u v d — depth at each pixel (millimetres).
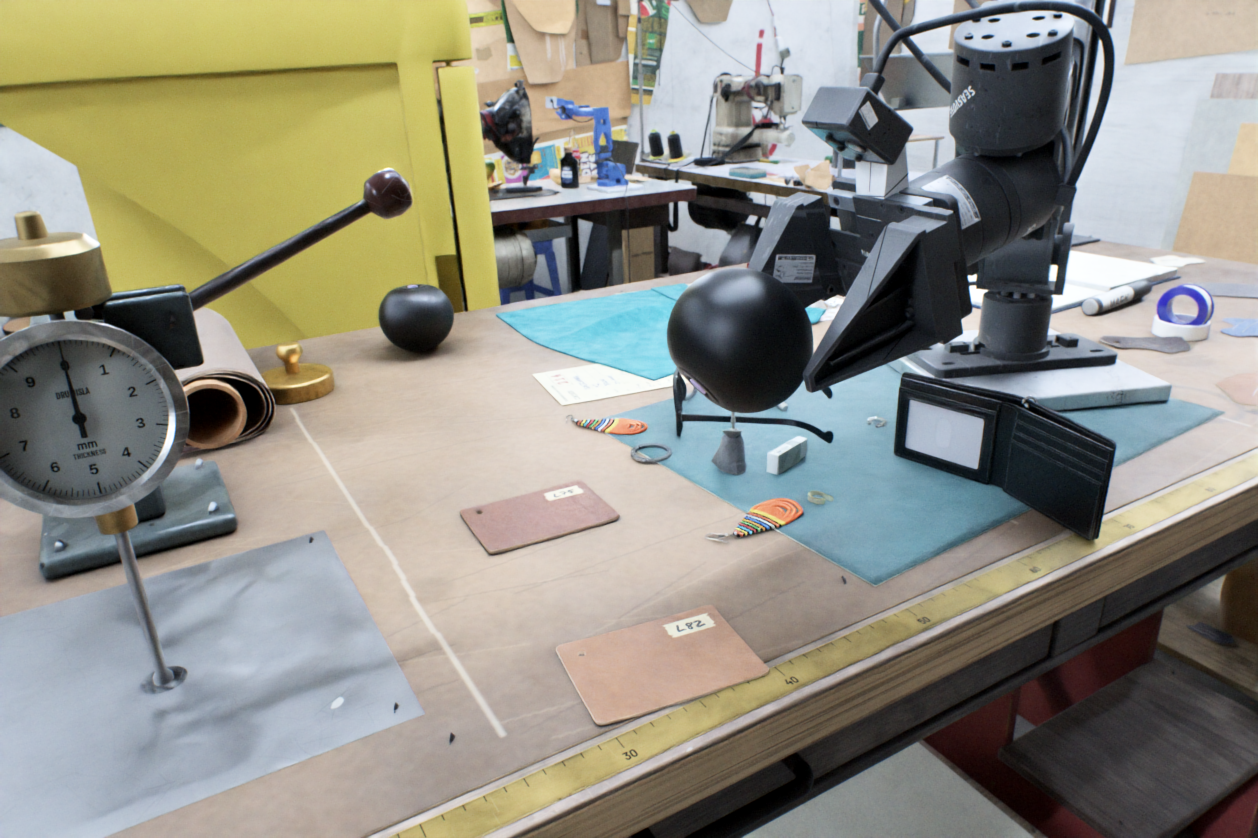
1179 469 680
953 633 508
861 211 510
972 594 534
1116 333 1002
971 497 647
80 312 403
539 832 387
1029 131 482
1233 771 1186
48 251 376
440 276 1387
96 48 1153
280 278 1322
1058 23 466
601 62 4104
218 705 463
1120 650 1433
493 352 1014
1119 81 3610
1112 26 3583
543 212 2706
